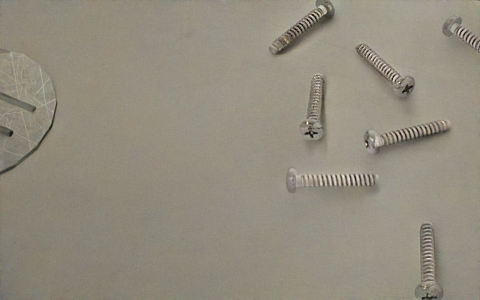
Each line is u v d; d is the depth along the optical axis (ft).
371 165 1.227
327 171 1.226
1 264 1.180
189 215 1.202
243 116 1.286
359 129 1.261
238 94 1.309
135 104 1.311
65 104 1.319
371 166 1.226
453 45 1.333
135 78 1.337
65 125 1.298
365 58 1.321
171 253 1.172
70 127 1.295
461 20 1.333
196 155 1.255
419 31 1.352
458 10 1.370
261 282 1.141
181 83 1.327
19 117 1.304
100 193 1.230
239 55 1.349
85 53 1.371
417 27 1.357
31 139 1.281
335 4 1.393
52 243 1.192
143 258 1.171
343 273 1.141
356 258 1.151
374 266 1.144
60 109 1.314
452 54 1.324
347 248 1.160
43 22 1.411
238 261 1.160
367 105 1.283
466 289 1.118
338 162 1.233
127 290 1.147
